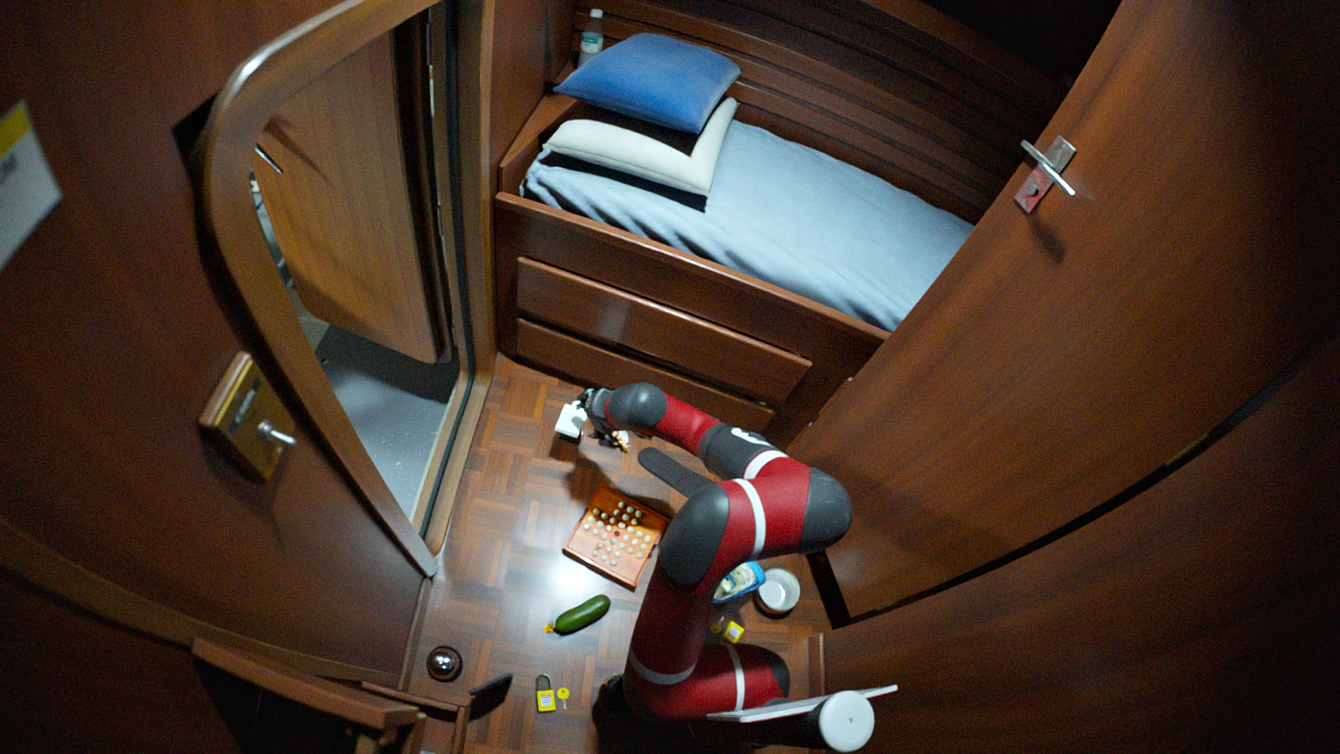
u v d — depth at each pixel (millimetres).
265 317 341
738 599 1188
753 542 543
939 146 1311
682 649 617
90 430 175
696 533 546
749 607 1181
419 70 712
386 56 668
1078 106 474
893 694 795
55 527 141
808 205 1192
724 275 1027
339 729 366
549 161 1075
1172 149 361
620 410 927
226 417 300
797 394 1255
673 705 690
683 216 1045
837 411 1083
